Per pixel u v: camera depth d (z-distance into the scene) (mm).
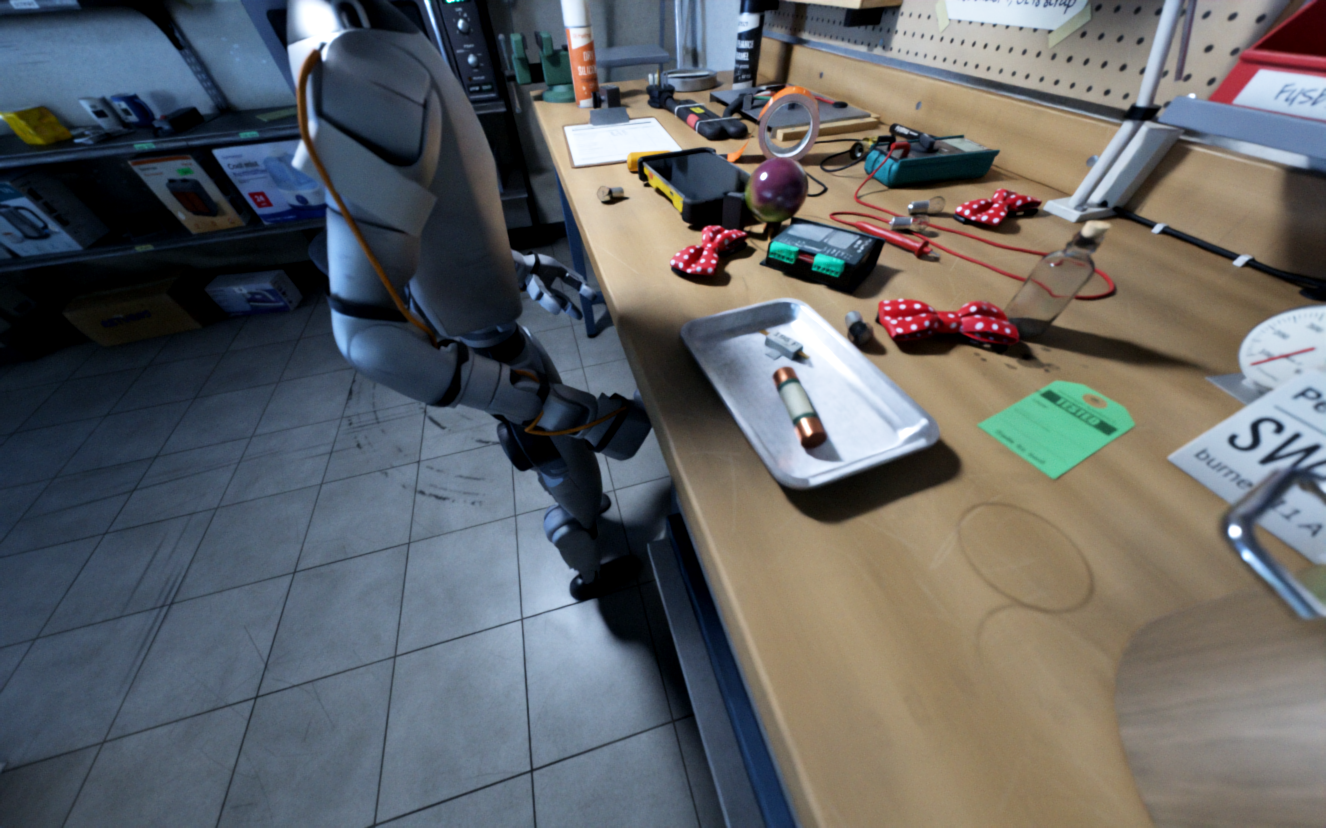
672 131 905
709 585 346
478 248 442
